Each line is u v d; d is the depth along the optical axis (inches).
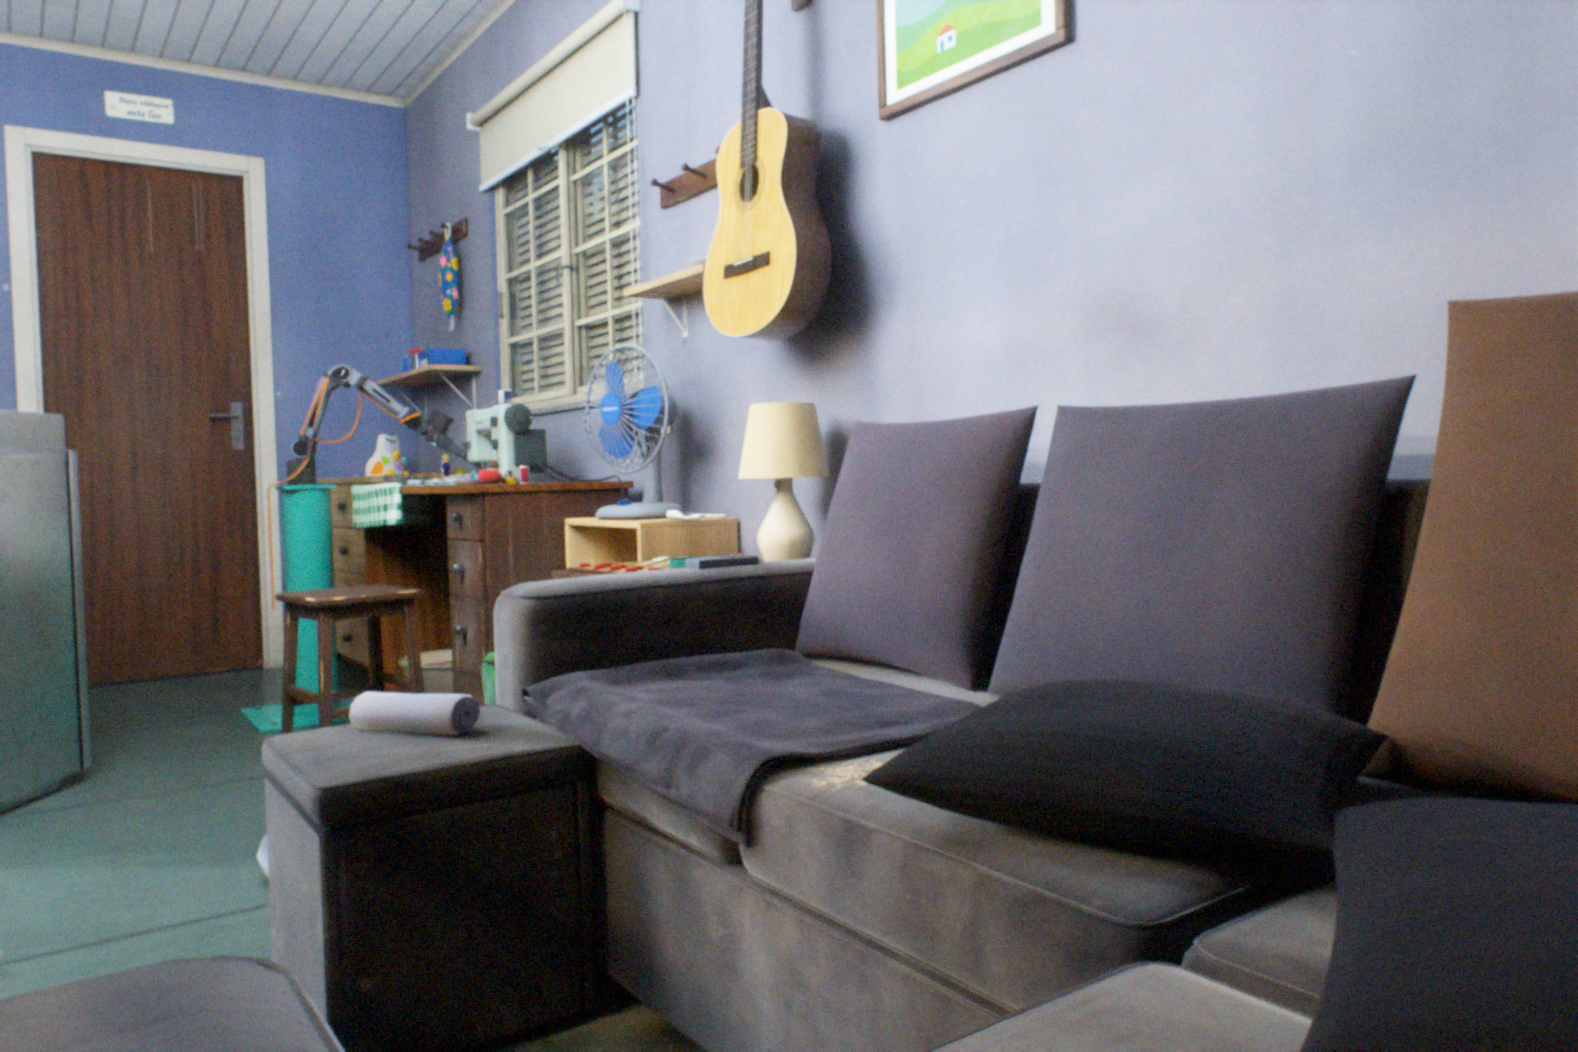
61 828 100.18
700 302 117.30
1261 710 40.94
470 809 57.54
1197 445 55.68
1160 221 70.67
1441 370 57.24
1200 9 67.72
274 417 185.57
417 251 195.11
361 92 193.02
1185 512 54.51
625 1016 62.49
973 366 84.78
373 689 134.56
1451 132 56.37
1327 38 61.39
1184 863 36.89
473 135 170.24
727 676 71.97
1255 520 51.78
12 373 165.33
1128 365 73.13
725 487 114.73
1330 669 48.44
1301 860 37.72
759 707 61.97
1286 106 63.49
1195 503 54.27
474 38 167.80
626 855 60.10
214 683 173.13
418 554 160.96
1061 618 59.42
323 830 53.68
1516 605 41.68
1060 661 59.24
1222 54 66.64
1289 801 33.86
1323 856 38.15
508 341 164.89
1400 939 22.98
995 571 67.83
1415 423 58.40
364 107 193.49
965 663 66.30
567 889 60.69
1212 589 52.12
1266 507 51.67
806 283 91.97
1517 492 42.88
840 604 74.89
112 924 77.64
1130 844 36.70
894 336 92.12
